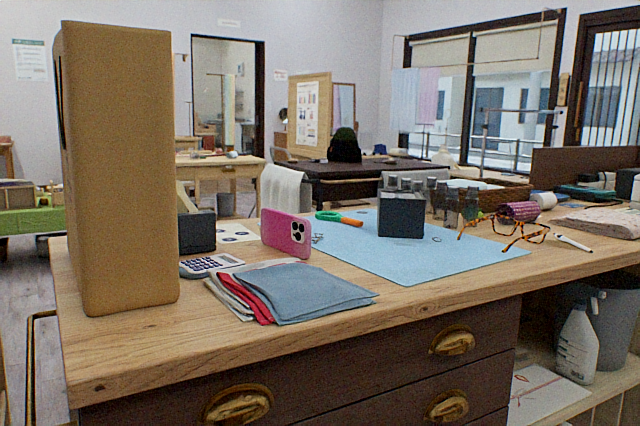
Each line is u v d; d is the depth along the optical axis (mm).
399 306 683
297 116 4793
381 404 744
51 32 5201
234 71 12757
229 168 3936
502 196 1342
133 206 614
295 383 651
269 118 6681
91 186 583
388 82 7320
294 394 654
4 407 1532
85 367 499
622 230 1094
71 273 772
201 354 539
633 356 1379
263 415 634
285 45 6600
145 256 634
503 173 5451
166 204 633
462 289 751
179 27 5857
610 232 1115
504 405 915
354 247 956
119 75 578
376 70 7439
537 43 5194
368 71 7368
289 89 4886
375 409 739
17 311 2722
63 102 650
